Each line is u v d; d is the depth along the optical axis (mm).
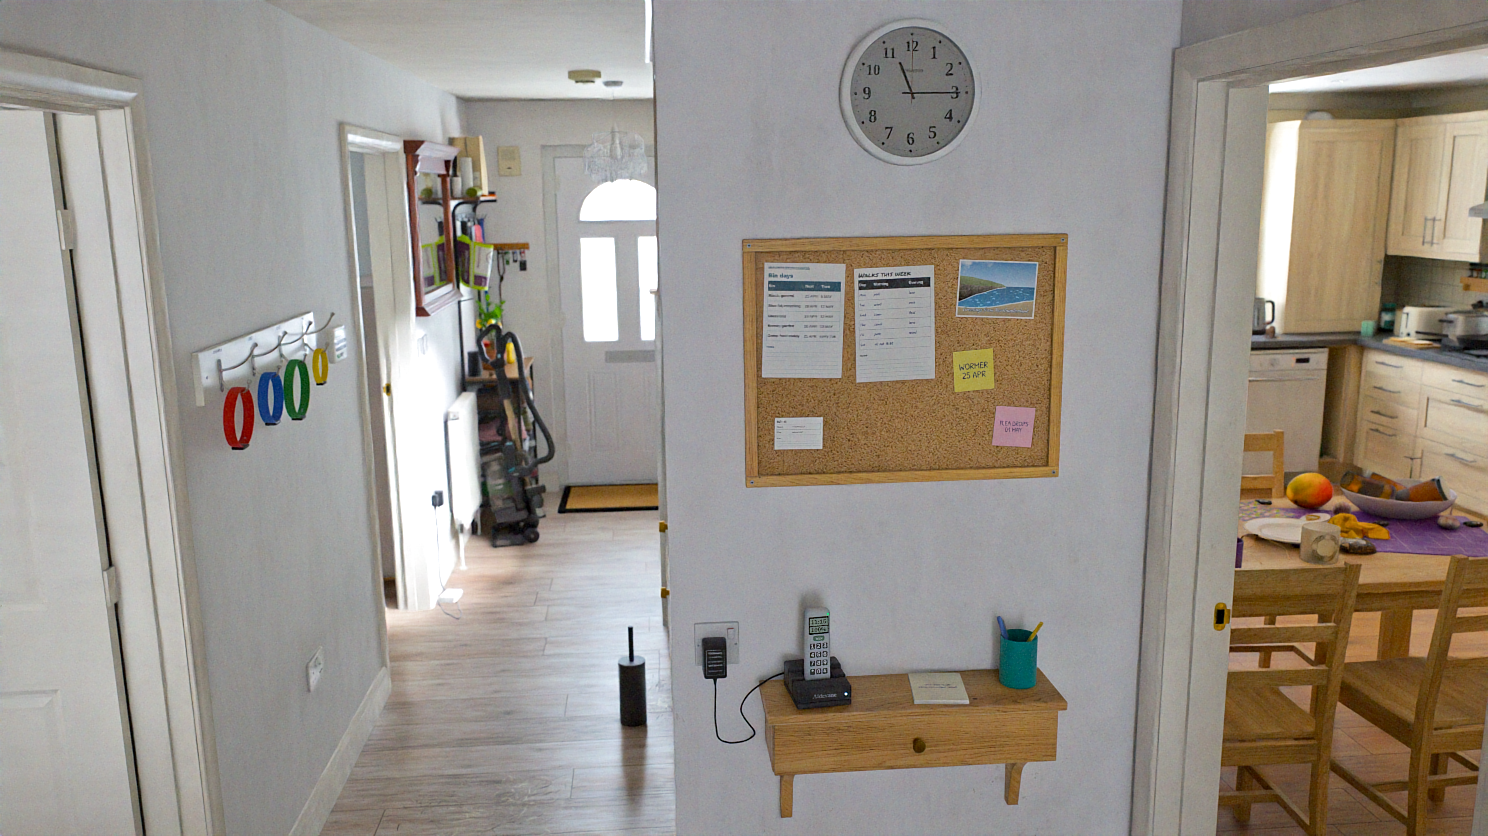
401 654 4712
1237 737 2963
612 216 7051
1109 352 2208
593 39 4087
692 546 2216
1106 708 2353
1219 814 3428
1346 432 7000
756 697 2287
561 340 7156
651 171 7006
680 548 2215
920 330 2160
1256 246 2115
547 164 6946
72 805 2525
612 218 7053
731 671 2272
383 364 4986
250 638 2916
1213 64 1962
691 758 2301
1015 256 2148
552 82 5666
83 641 2452
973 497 2242
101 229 2320
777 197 2101
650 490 7164
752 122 2072
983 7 2066
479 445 6266
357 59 4204
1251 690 3206
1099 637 2321
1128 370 2218
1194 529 2206
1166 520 2205
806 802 2339
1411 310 6672
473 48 4290
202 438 2643
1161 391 2187
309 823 3303
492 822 3444
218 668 2698
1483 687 3203
